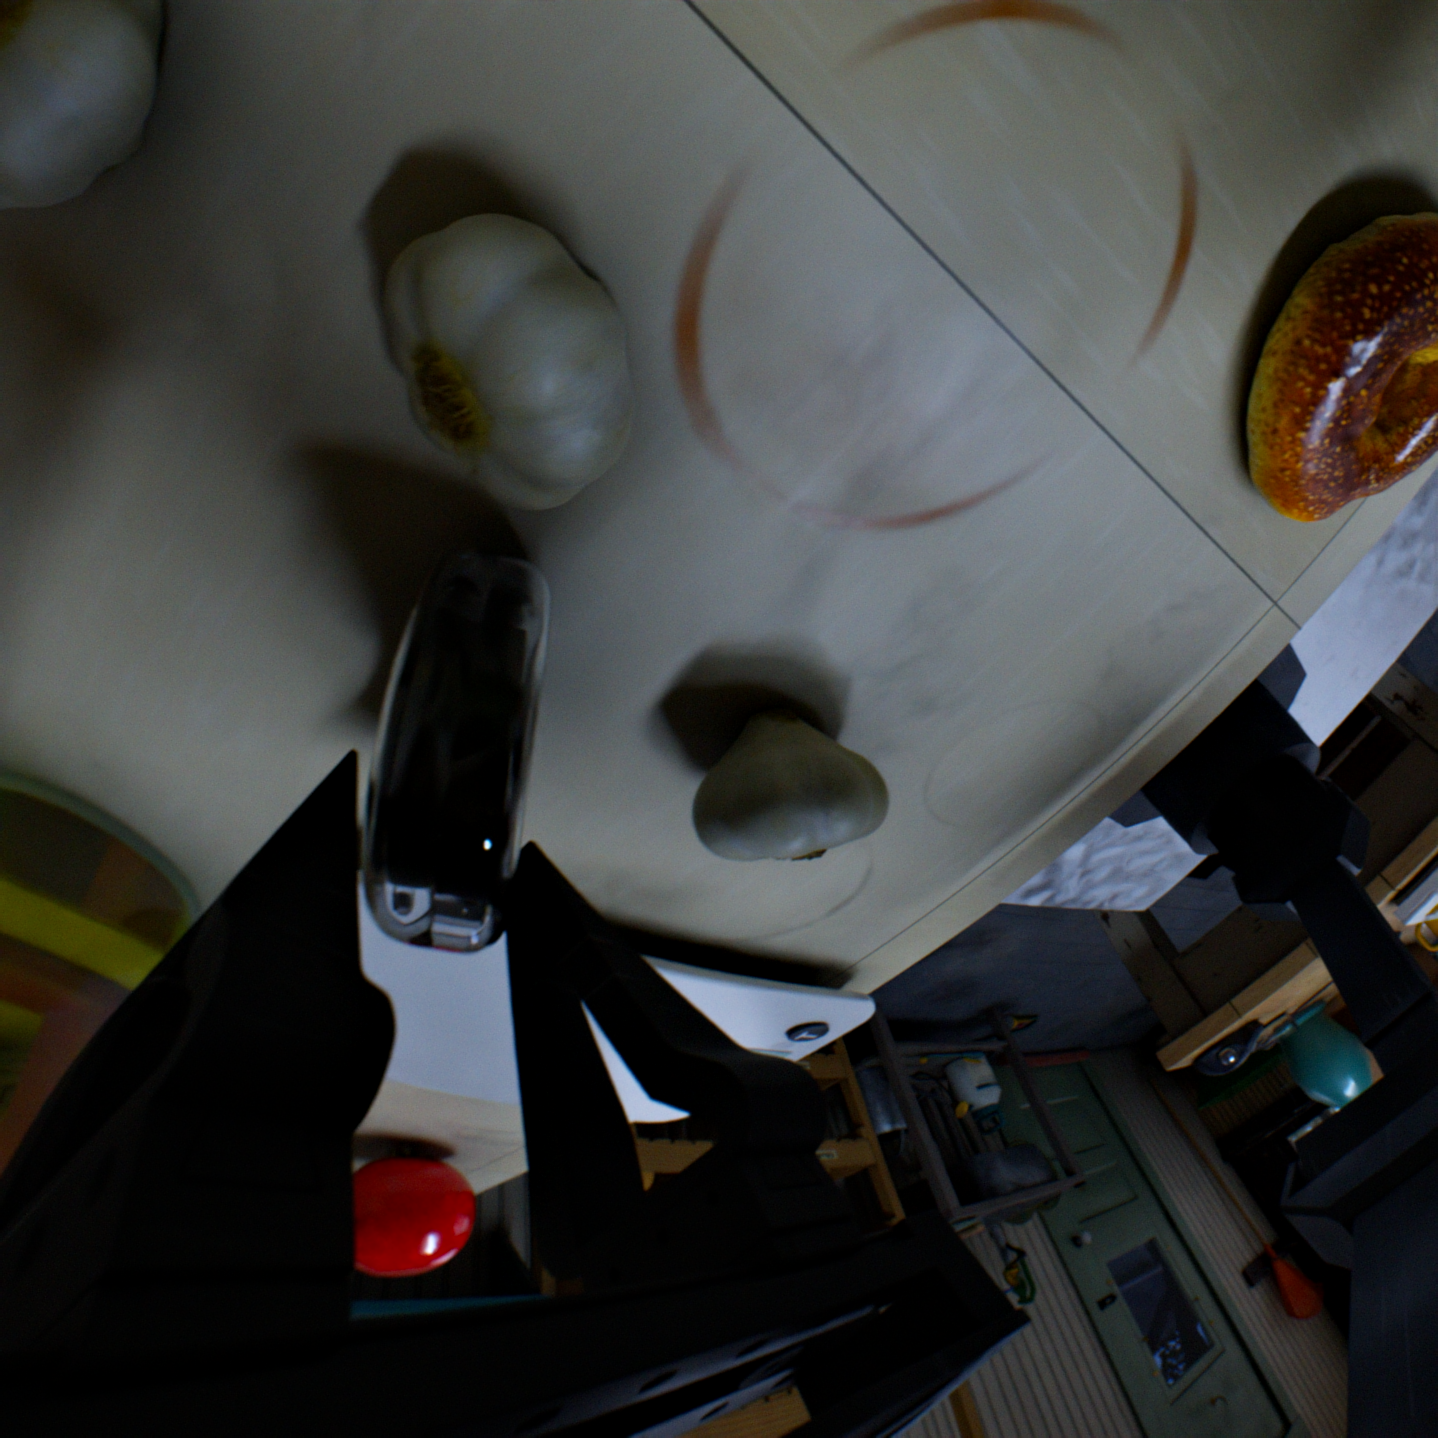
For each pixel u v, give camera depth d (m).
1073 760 0.228
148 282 0.092
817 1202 0.056
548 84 0.118
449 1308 0.472
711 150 0.133
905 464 0.168
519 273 0.097
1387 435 0.210
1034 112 0.156
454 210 0.117
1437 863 0.765
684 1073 0.069
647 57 0.124
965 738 0.204
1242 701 0.489
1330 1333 1.315
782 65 0.134
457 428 0.097
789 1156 0.063
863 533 0.169
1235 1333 1.241
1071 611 0.203
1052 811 0.235
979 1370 0.893
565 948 0.089
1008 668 0.201
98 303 0.088
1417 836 0.791
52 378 0.084
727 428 0.149
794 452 0.156
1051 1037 2.453
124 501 0.096
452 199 0.116
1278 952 0.812
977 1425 0.589
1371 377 0.184
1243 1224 1.860
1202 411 0.199
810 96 0.137
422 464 0.125
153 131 0.087
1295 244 0.196
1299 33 0.177
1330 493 0.199
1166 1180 2.014
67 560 0.090
